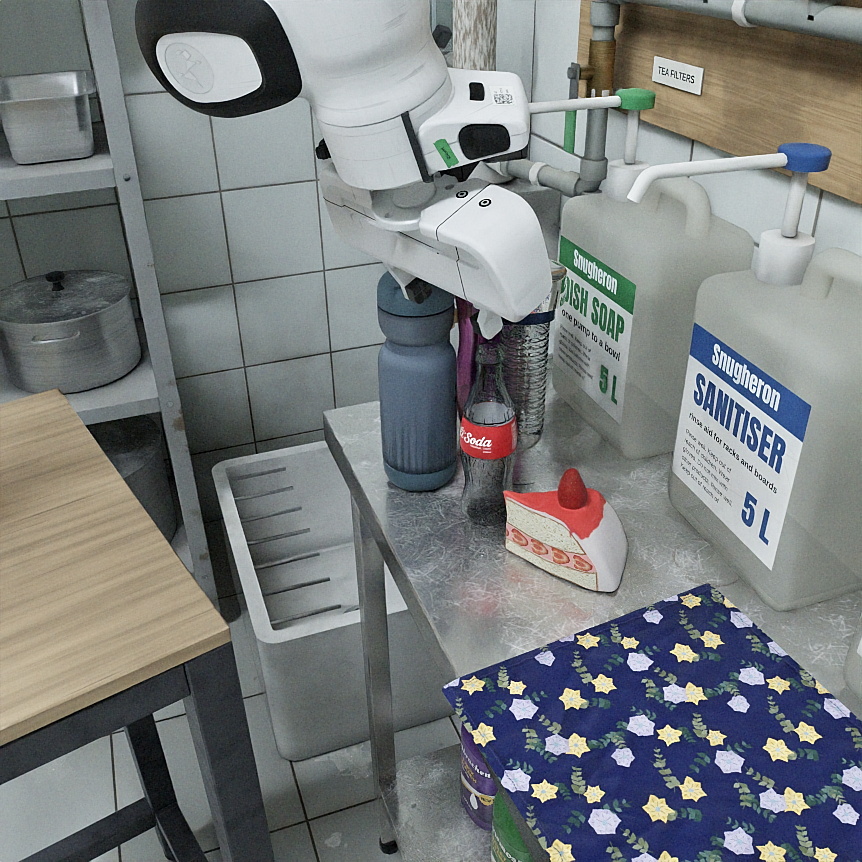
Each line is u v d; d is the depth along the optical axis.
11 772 0.593
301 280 1.915
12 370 1.539
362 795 1.479
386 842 1.368
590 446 0.928
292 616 1.439
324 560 1.964
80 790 1.490
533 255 0.562
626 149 0.873
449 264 0.595
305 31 0.478
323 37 0.477
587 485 0.867
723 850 0.531
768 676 0.649
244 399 2.008
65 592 0.686
